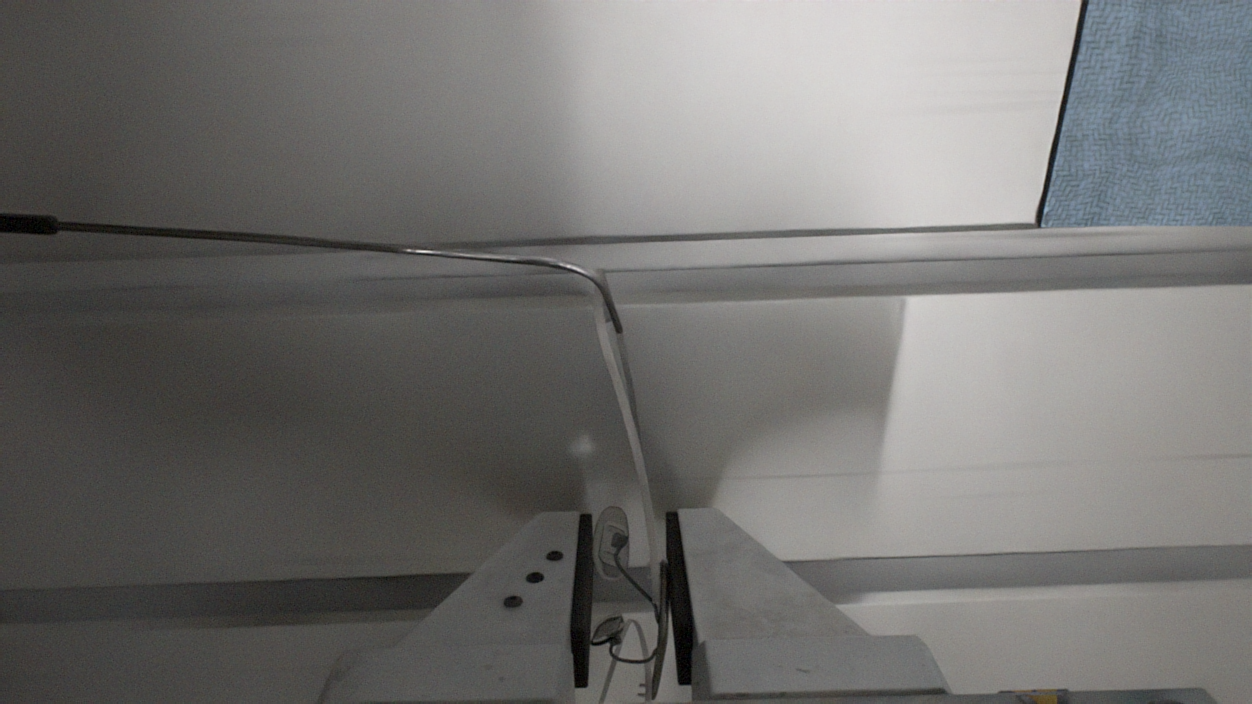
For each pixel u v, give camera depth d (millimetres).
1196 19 111
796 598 112
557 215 122
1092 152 118
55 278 137
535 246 137
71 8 109
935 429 140
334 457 140
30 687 161
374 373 133
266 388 134
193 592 162
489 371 133
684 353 133
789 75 114
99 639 156
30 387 133
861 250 138
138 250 123
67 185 119
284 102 114
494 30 111
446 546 148
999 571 161
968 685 167
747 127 117
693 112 116
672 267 139
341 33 111
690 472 143
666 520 136
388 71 113
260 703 164
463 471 142
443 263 138
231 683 162
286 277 138
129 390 133
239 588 163
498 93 114
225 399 134
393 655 98
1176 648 163
